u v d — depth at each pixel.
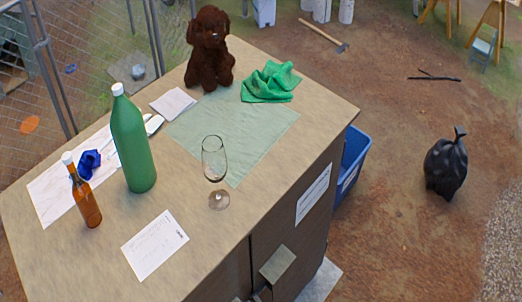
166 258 0.923
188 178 1.110
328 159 1.357
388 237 2.181
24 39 3.291
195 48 1.377
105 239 0.959
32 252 0.918
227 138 1.225
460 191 2.400
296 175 1.111
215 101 1.362
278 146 1.196
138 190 1.056
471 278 1.941
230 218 1.009
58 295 0.836
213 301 1.067
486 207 2.290
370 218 2.284
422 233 2.185
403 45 3.790
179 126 1.272
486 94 3.204
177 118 1.301
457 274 1.970
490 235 2.133
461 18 4.368
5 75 3.574
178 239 0.963
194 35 1.273
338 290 1.963
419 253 2.089
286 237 1.334
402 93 3.186
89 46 3.938
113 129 0.925
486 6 4.771
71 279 0.870
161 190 1.078
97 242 0.951
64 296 0.836
